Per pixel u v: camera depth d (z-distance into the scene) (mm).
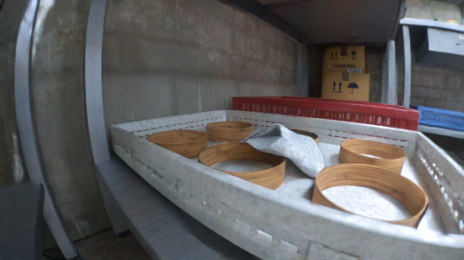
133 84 447
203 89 648
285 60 1109
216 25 639
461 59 630
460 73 875
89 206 369
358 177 228
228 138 457
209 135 479
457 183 109
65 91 305
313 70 1559
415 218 103
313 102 499
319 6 584
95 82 305
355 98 1113
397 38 998
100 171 293
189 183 170
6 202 121
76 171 342
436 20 608
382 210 168
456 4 704
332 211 94
